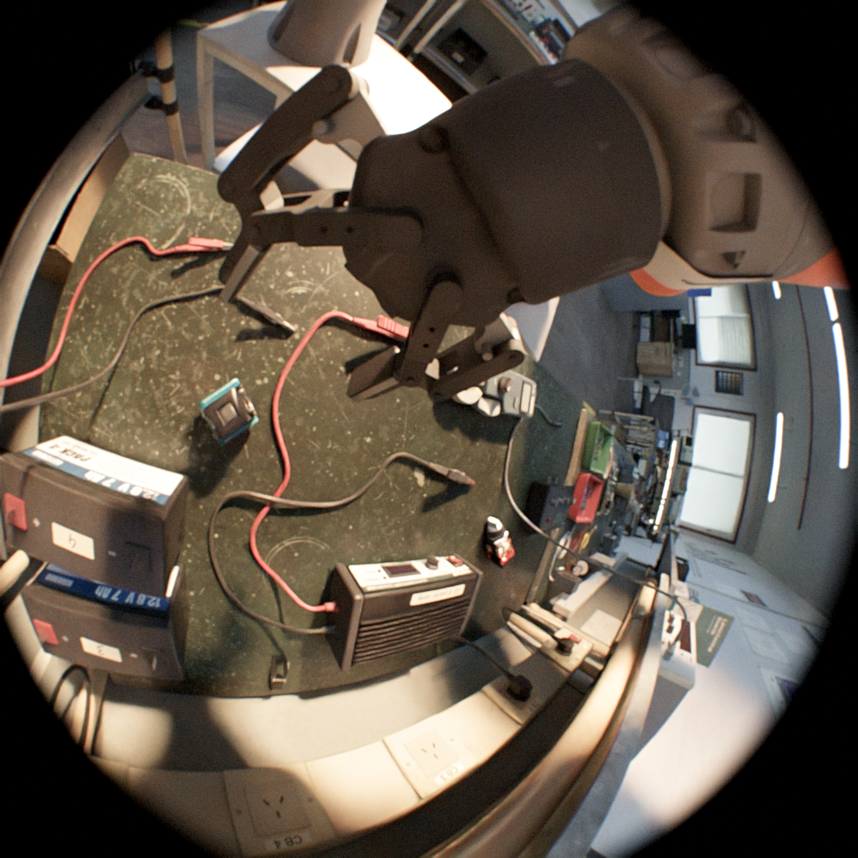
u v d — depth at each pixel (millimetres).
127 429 148
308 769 128
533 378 468
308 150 544
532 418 482
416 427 331
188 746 113
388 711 301
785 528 1109
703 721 165
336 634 255
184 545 187
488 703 268
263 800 75
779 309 1456
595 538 962
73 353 102
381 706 308
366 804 106
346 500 284
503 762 218
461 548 416
